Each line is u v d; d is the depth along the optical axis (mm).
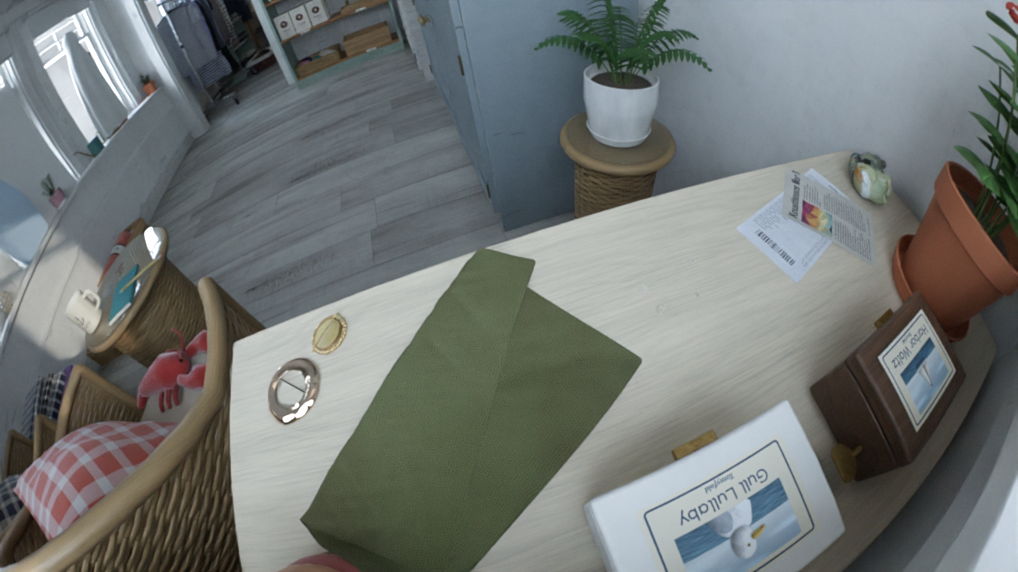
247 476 234
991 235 124
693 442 162
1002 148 79
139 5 1226
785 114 479
